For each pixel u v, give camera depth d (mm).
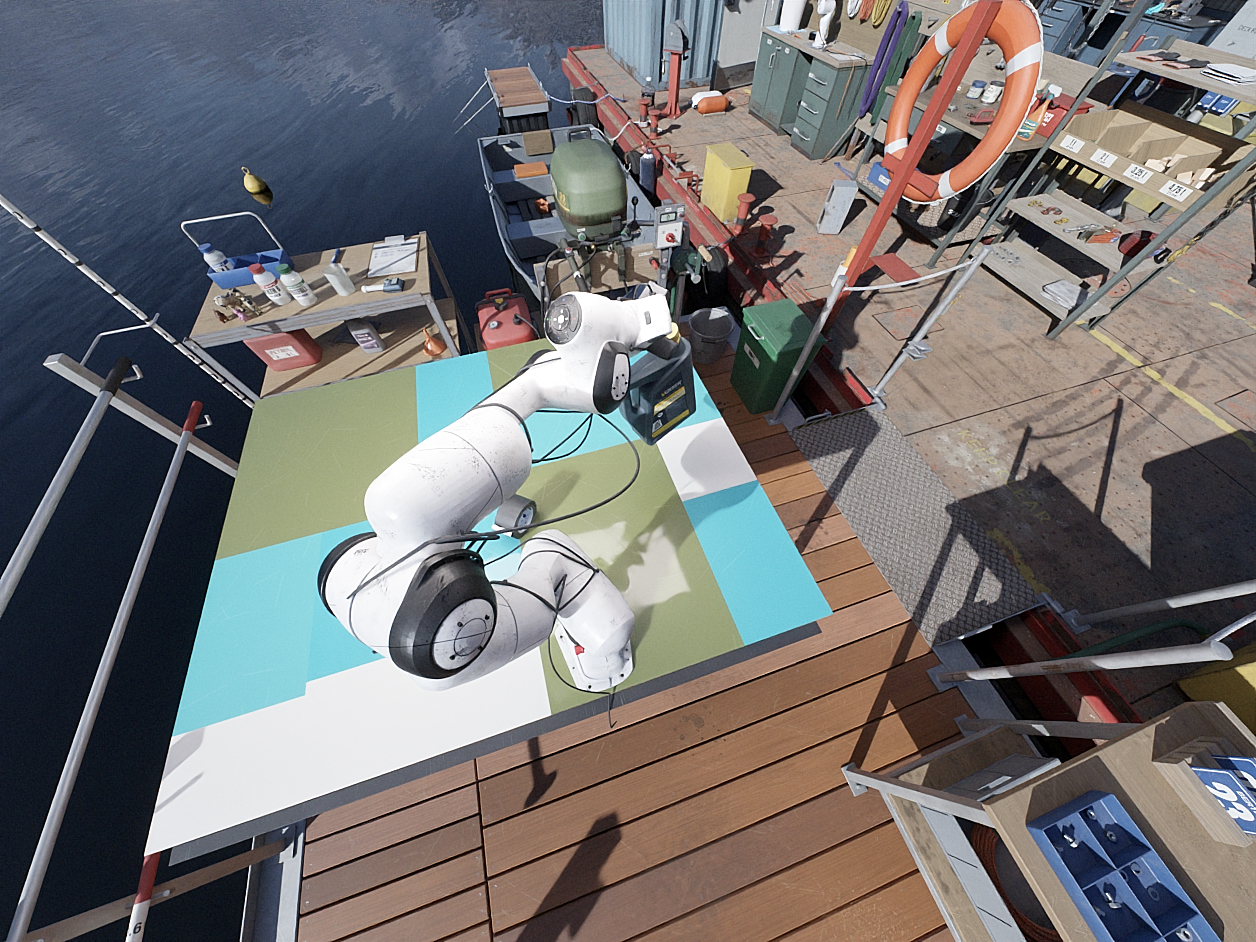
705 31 5345
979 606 1839
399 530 367
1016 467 2249
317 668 934
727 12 4981
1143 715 1604
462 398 1387
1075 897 765
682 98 5570
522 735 863
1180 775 846
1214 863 798
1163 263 2427
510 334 1989
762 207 3873
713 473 1212
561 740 1588
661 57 5455
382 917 1324
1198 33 4264
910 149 1881
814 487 2195
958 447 2327
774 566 1055
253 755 844
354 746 852
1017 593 1868
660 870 1381
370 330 1921
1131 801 854
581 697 898
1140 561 1948
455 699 898
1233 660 1493
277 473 1229
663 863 1397
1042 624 1817
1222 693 1449
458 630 351
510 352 1509
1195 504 2111
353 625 373
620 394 606
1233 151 2112
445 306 2225
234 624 989
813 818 1451
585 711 886
